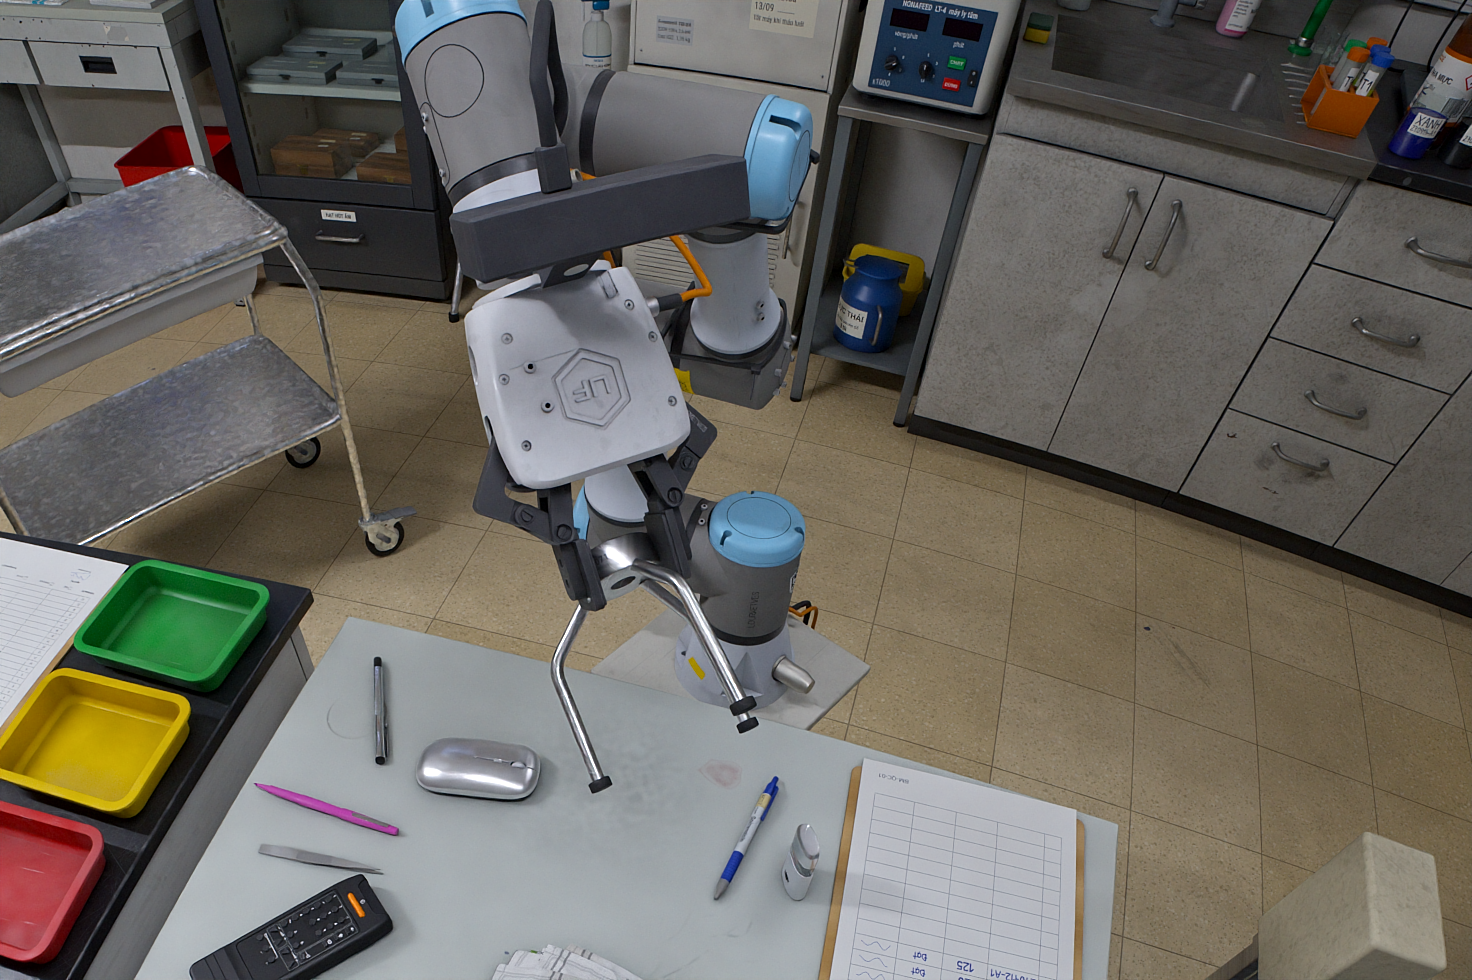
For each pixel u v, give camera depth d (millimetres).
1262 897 1737
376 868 818
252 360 1836
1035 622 2034
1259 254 1602
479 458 2237
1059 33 1701
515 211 326
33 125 2664
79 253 1365
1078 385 1988
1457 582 2012
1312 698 1976
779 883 828
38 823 786
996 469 2277
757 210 452
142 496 1637
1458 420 1712
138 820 824
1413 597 2157
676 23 1816
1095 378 1957
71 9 1904
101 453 1702
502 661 933
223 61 2017
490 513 481
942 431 2289
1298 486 1982
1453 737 1948
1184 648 2022
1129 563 2141
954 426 2264
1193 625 2058
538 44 307
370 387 2380
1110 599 2080
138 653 906
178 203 1438
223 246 1343
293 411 1747
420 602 2014
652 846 842
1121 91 1477
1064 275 1782
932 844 844
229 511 2154
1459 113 1387
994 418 2140
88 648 870
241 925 802
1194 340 1796
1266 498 2042
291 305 2590
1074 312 1843
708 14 1783
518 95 382
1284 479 1982
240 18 2035
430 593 2027
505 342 433
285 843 838
